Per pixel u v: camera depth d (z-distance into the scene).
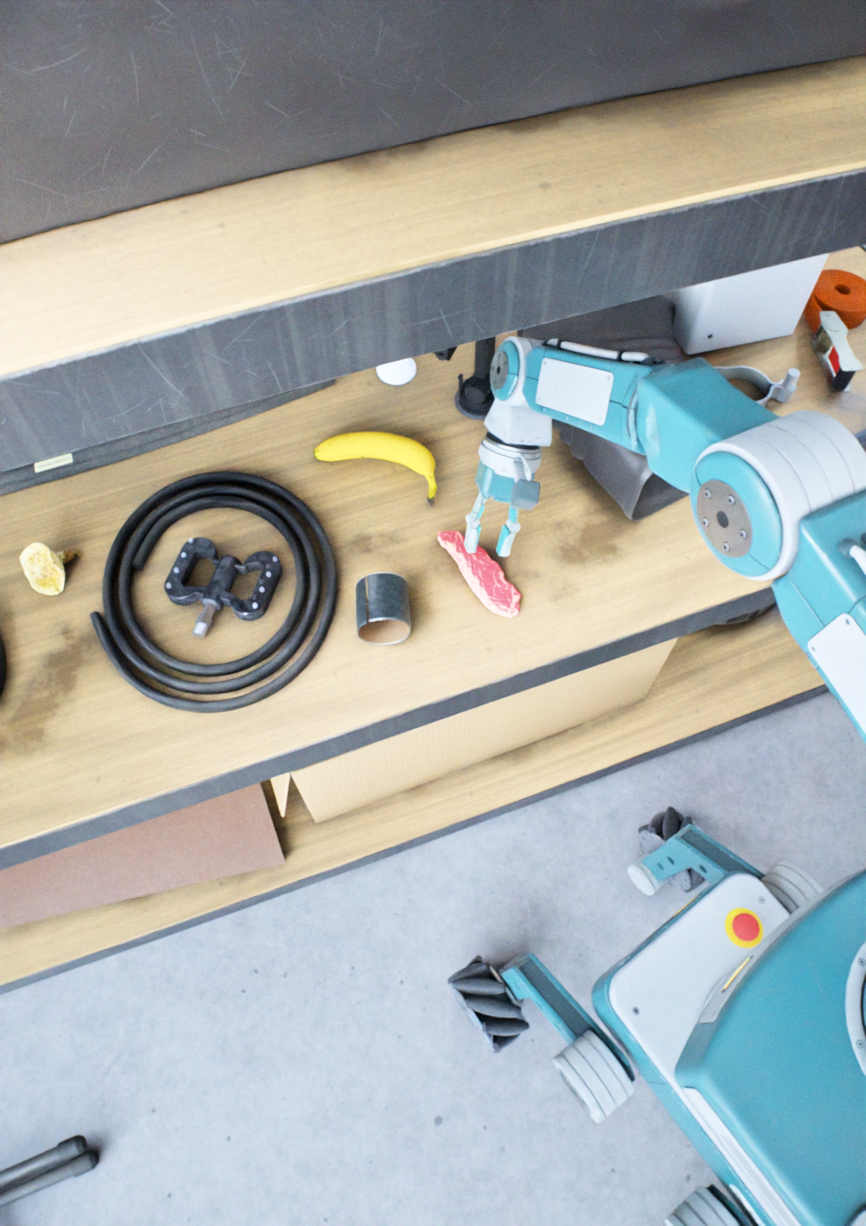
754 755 1.552
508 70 0.418
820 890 1.036
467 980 1.246
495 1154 1.228
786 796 1.509
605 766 1.394
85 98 0.351
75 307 0.378
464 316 0.428
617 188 0.418
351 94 0.399
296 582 0.931
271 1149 1.236
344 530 0.984
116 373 0.381
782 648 1.503
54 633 0.918
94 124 0.364
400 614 0.859
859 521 0.486
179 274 0.388
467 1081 1.281
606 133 0.447
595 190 0.418
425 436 1.059
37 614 0.931
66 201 0.395
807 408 1.075
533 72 0.425
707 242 0.442
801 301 1.092
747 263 0.467
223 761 0.836
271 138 0.406
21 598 0.943
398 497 1.008
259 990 1.356
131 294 0.381
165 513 0.990
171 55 0.348
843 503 0.490
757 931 0.951
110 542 0.982
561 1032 1.031
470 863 1.460
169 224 0.410
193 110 0.376
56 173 0.379
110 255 0.398
